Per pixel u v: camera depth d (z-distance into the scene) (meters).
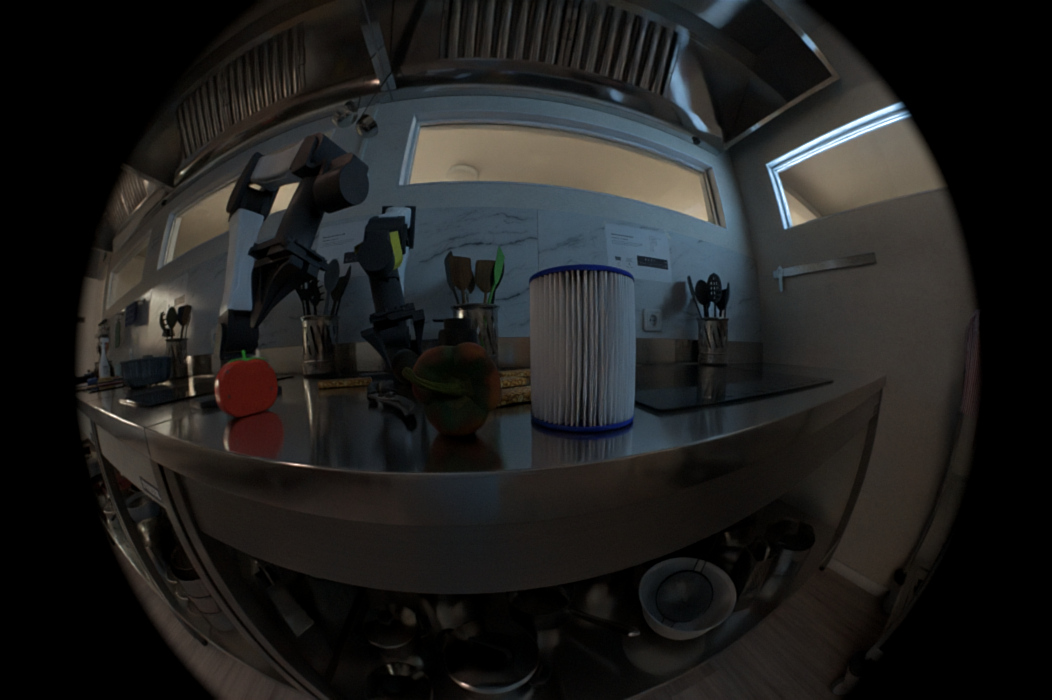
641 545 0.200
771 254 0.920
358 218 0.724
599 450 0.179
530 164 1.899
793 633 0.290
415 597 0.572
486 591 0.178
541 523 0.180
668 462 0.172
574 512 0.162
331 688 0.173
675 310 0.945
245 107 0.346
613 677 0.321
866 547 0.303
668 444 0.179
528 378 0.603
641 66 0.618
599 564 0.194
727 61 0.470
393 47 0.457
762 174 0.821
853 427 0.314
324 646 0.299
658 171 1.819
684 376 0.540
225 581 0.119
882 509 0.295
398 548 0.163
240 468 0.117
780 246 0.854
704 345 0.941
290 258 0.205
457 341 0.547
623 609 0.535
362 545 0.158
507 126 0.857
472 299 0.818
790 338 0.878
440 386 0.183
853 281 0.502
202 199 0.542
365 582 0.160
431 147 1.551
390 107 0.690
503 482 0.152
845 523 0.433
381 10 0.256
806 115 0.401
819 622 0.254
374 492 0.139
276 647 0.133
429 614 0.518
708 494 0.210
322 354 0.626
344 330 0.751
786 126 0.544
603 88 0.713
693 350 0.948
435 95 0.709
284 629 0.283
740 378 0.472
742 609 0.393
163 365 0.329
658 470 0.171
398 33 0.408
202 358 0.590
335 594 0.492
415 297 0.787
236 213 0.236
